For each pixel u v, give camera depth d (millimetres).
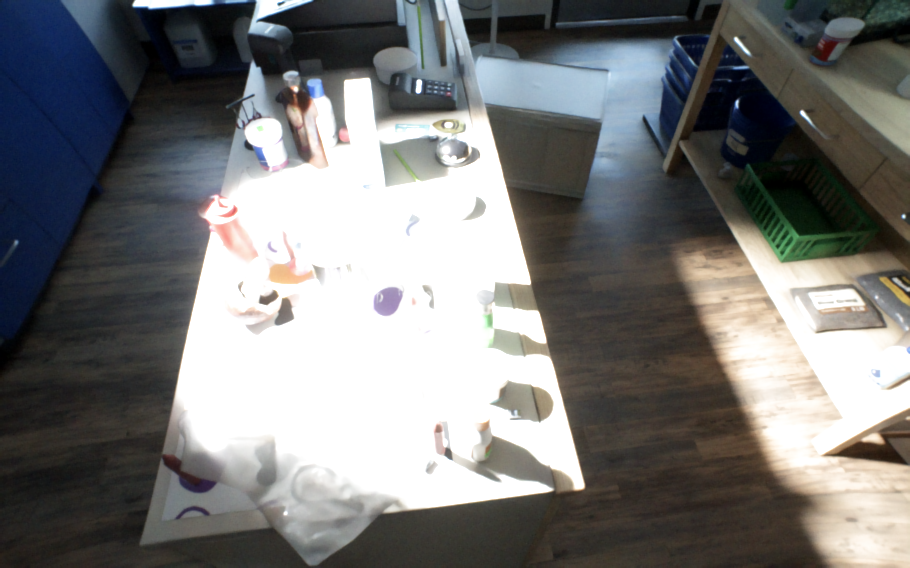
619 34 3371
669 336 1964
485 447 737
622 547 1519
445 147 1175
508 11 3296
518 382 860
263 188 1155
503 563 1174
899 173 1323
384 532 819
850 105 1403
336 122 1303
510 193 2456
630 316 2020
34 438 1738
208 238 2285
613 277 2140
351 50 1416
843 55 1555
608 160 2597
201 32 2916
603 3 3368
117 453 1698
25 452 1711
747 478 1638
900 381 1627
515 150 2315
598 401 1803
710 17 3487
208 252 1040
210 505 742
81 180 2299
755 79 2339
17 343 1961
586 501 1600
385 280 993
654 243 2254
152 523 728
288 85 1049
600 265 2180
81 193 2289
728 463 1668
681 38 2444
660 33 3380
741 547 1516
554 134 2202
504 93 2220
